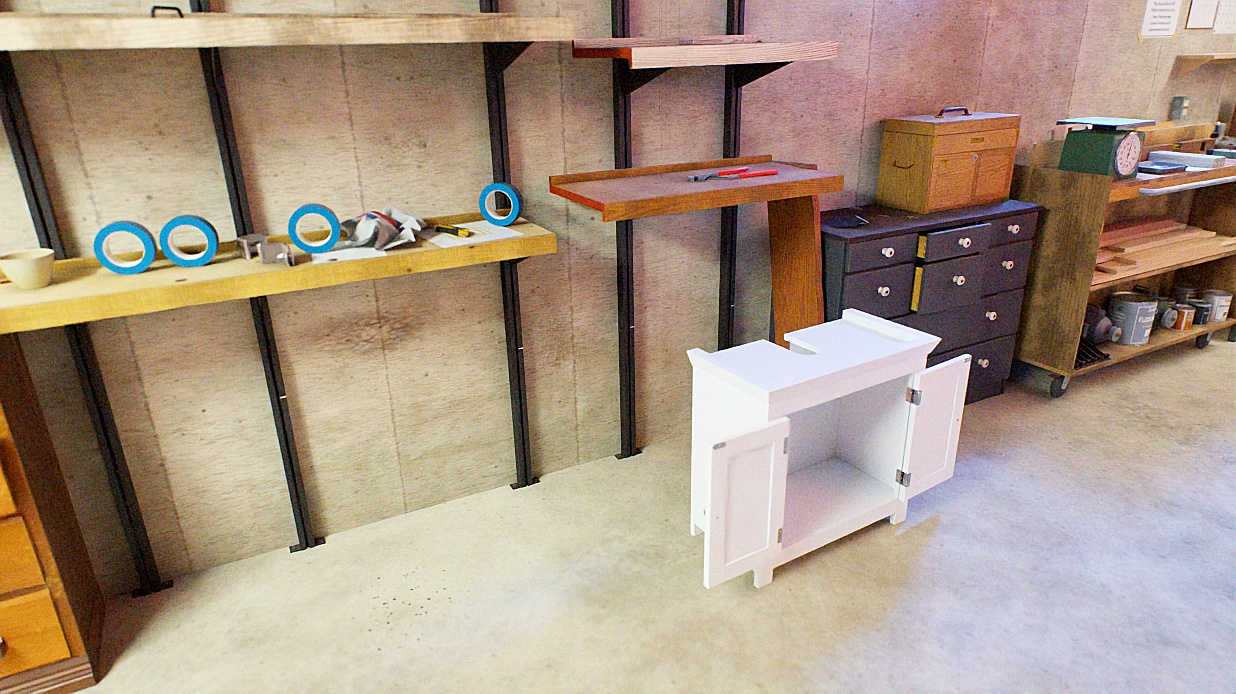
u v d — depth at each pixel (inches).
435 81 82.70
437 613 79.77
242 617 79.82
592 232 97.34
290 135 77.70
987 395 124.69
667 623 77.68
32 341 72.76
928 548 88.29
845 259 99.95
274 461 87.22
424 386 93.03
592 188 87.35
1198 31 144.82
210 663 73.85
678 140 99.10
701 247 106.05
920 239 104.66
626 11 88.59
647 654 73.77
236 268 70.05
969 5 115.57
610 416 107.66
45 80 67.26
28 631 67.45
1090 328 128.17
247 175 76.99
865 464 96.59
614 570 85.74
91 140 70.12
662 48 76.86
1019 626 76.26
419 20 65.50
